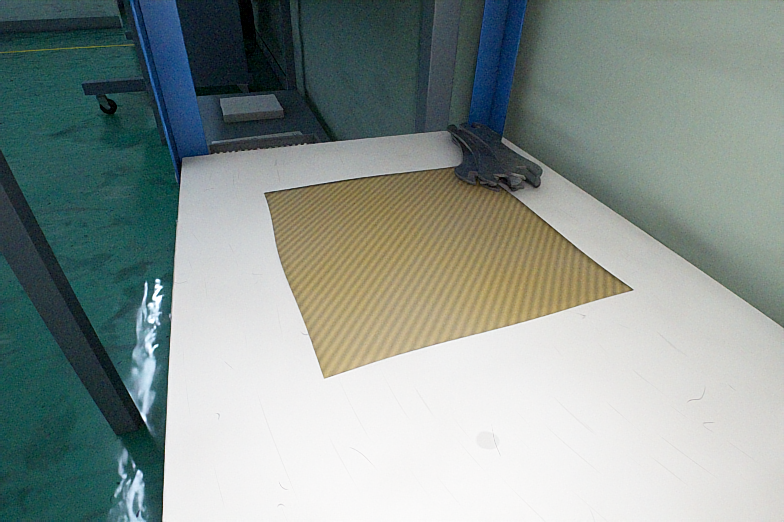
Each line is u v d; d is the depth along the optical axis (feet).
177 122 1.466
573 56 1.473
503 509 0.602
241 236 1.132
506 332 0.885
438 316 0.914
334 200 1.303
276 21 8.212
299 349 0.828
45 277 1.877
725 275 1.116
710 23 1.032
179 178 1.476
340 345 0.838
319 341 0.844
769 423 0.725
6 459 2.422
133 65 10.115
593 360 0.832
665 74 1.171
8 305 3.447
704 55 1.061
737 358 0.846
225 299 0.934
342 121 4.714
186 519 0.574
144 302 3.547
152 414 2.716
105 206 4.775
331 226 1.179
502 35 1.693
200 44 7.085
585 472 0.649
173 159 1.432
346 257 1.071
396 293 0.968
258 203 1.276
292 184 1.382
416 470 0.645
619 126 1.350
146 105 7.690
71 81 8.892
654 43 1.183
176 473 0.625
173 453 0.649
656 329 0.907
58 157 5.793
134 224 4.497
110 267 3.901
